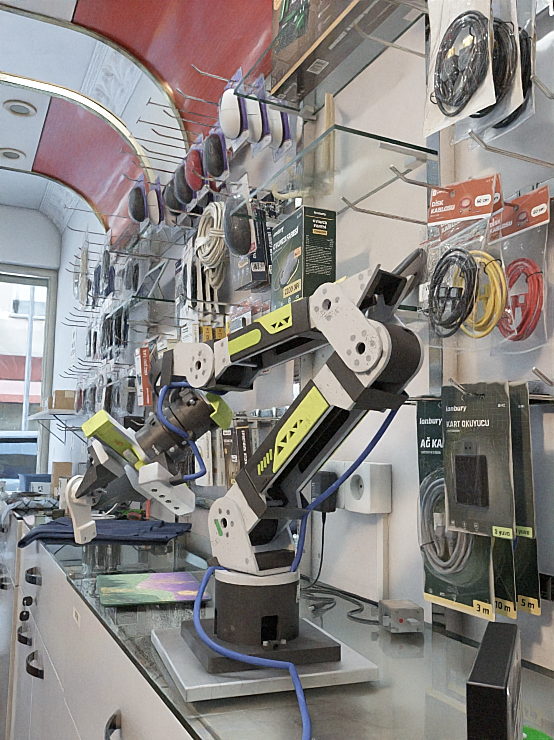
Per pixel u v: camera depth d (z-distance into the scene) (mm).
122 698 774
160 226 1932
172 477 767
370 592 1076
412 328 1018
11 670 2019
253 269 1352
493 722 364
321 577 1220
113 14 1875
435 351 919
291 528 1287
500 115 685
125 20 1885
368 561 1087
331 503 1097
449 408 686
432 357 924
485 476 633
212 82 1837
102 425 758
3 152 2792
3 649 2269
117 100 3289
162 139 2558
